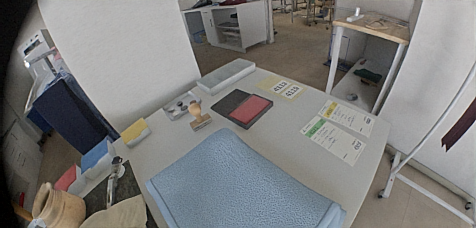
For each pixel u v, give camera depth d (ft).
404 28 3.222
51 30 0.567
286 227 0.694
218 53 10.031
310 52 8.938
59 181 0.816
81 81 0.972
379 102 3.642
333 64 4.006
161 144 1.222
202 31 12.962
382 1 4.579
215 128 1.293
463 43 1.403
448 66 1.837
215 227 0.717
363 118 1.221
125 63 1.245
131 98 1.448
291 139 1.151
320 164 0.990
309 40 10.549
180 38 1.558
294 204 0.767
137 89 1.460
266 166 0.953
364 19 3.557
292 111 1.352
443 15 1.449
